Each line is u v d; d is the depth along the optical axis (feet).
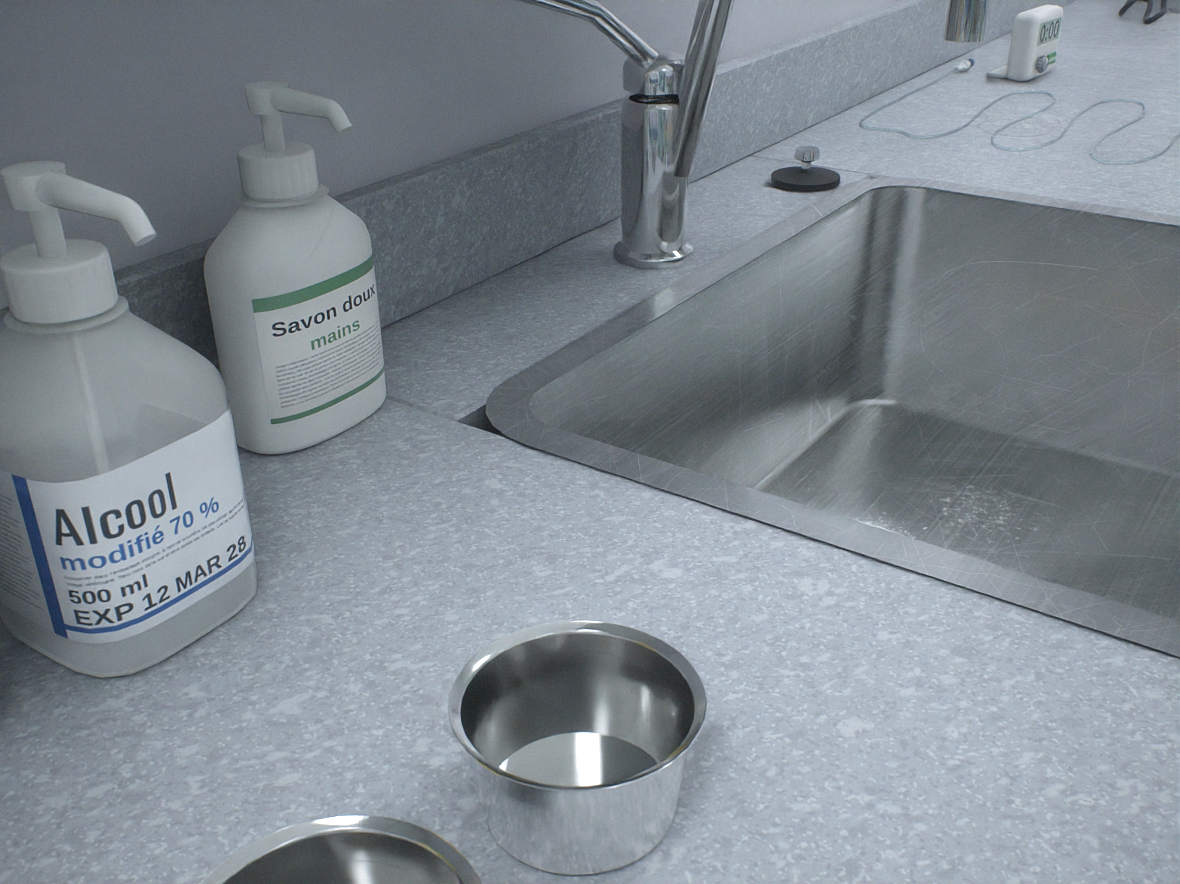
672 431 2.548
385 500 1.751
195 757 1.286
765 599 1.525
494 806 1.126
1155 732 1.304
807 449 3.180
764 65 3.317
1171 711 1.333
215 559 1.441
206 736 1.315
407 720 1.333
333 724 1.329
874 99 3.991
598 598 1.531
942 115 3.781
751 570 1.582
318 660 1.428
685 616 1.495
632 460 1.838
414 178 2.286
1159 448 3.027
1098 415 3.081
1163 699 1.350
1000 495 2.962
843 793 1.228
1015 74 4.177
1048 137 3.523
